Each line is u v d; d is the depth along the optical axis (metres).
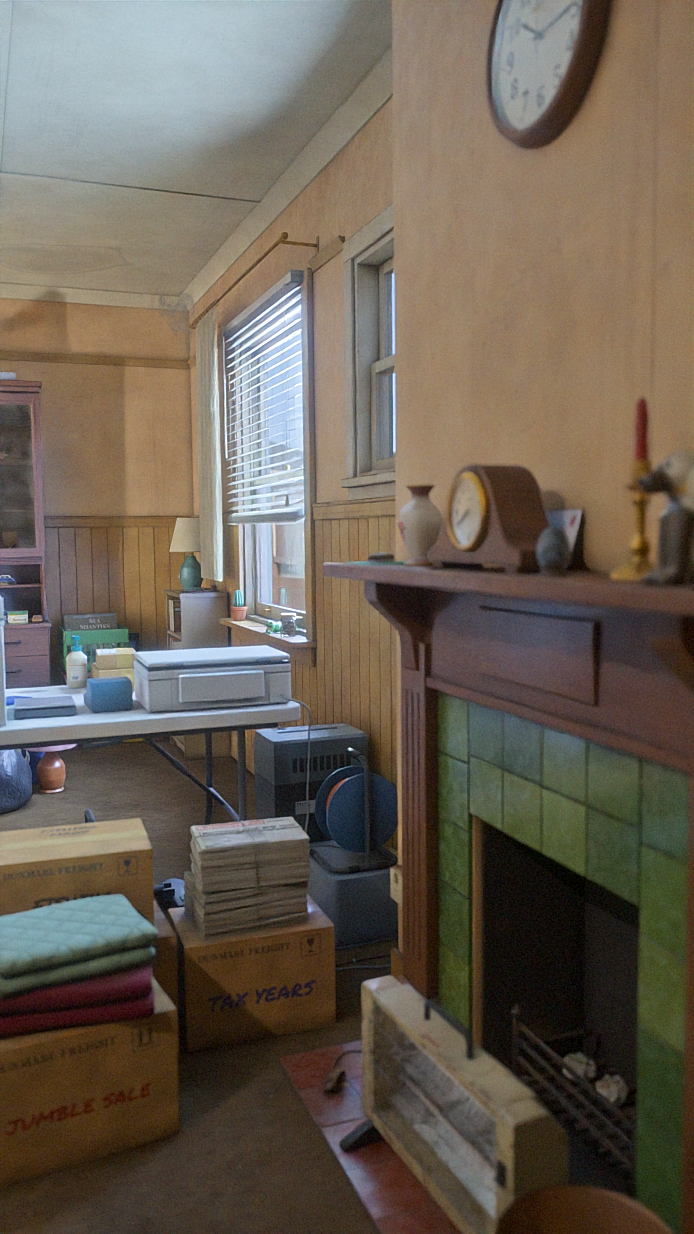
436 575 1.749
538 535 1.651
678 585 1.210
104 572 6.137
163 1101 2.024
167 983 2.324
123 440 6.131
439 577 1.738
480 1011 2.156
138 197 4.332
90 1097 1.951
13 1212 1.808
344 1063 2.294
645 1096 1.572
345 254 3.590
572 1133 2.007
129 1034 1.980
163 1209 1.811
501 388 1.930
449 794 2.191
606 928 2.148
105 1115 1.968
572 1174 1.879
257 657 2.892
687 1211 1.436
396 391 2.403
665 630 1.271
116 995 1.952
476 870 2.126
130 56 3.057
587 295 1.652
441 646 2.159
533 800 1.856
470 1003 2.148
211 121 3.544
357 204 3.509
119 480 6.140
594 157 1.618
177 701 2.815
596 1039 2.200
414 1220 1.768
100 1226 1.769
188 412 6.265
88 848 2.287
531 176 1.798
